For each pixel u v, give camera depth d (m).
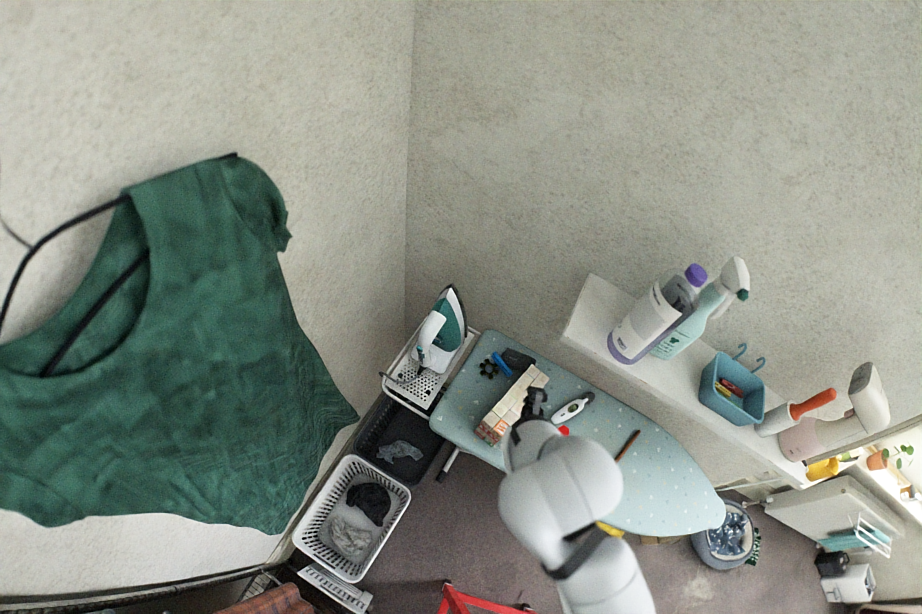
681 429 1.004
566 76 0.459
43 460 0.190
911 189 0.239
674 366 0.669
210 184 0.278
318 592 1.315
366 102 0.522
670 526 0.843
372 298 1.002
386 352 1.374
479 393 0.963
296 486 0.901
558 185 0.631
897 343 0.390
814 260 0.431
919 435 0.748
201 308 0.353
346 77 0.445
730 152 0.409
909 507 0.859
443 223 0.870
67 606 0.250
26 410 0.162
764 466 0.900
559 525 0.254
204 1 0.197
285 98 0.376
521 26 0.422
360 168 0.624
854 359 0.483
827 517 1.263
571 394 0.997
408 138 0.707
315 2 0.306
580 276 0.780
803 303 0.496
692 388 0.650
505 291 0.955
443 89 0.575
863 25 0.157
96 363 0.243
